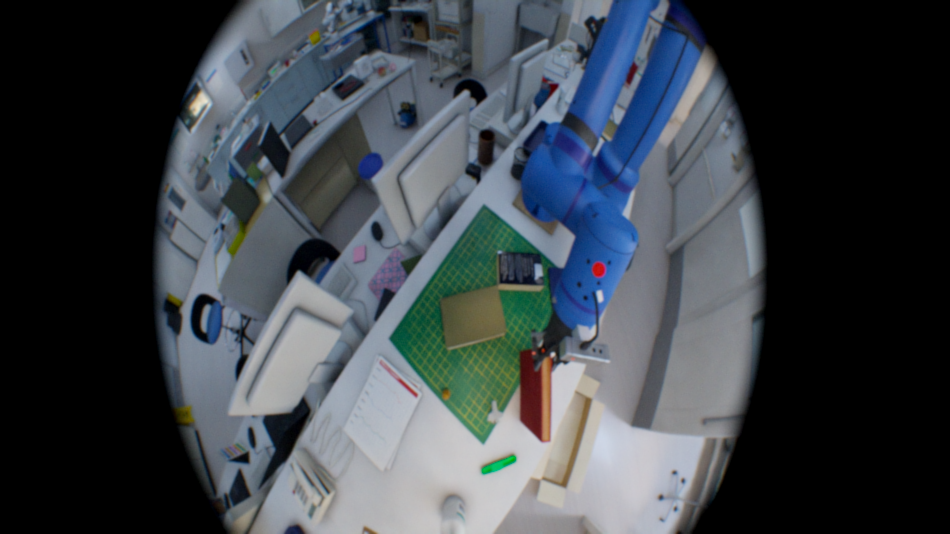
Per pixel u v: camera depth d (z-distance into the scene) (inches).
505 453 22.21
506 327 27.27
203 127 58.72
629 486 45.53
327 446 22.26
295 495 17.96
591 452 48.79
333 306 24.90
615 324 65.97
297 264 44.48
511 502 20.01
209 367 59.97
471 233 32.01
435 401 24.61
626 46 8.66
